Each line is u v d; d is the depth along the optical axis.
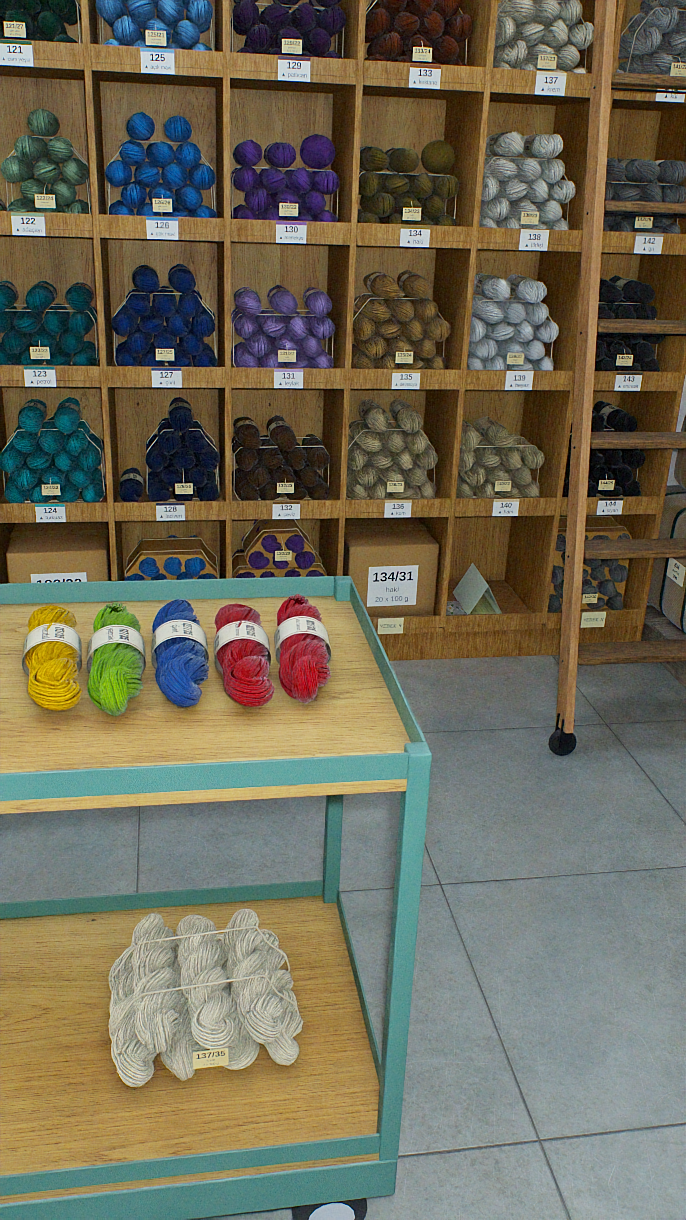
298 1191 1.277
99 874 2.064
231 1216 1.404
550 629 3.057
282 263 2.835
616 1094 1.616
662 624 3.148
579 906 2.030
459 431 2.739
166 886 2.038
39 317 2.608
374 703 1.208
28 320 2.508
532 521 3.056
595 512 2.896
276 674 1.267
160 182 2.558
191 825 2.228
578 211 2.654
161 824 2.227
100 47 2.259
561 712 2.514
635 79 2.182
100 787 1.007
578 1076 1.646
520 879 2.101
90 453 2.679
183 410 2.712
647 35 2.491
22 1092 1.336
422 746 1.063
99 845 2.151
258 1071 1.382
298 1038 1.437
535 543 3.036
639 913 2.017
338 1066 1.395
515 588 3.225
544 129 2.805
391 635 2.981
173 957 1.464
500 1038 1.712
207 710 1.177
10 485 2.719
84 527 2.913
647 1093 1.620
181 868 2.091
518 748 2.581
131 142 2.410
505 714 2.741
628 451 2.919
